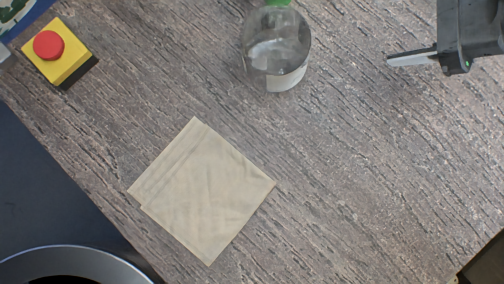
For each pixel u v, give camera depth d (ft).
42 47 2.569
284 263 2.691
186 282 2.690
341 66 2.796
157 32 2.835
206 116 2.781
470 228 2.693
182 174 2.735
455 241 2.687
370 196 2.720
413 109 2.764
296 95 2.784
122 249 3.133
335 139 2.755
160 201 2.722
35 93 2.811
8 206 5.317
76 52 2.648
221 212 2.711
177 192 2.726
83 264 2.802
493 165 2.725
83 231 5.277
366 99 2.775
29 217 5.302
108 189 2.749
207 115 2.781
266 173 2.742
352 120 2.764
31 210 5.309
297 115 2.772
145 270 2.871
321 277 2.680
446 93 2.770
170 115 2.785
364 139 2.752
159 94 2.798
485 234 2.688
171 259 2.704
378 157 2.741
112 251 2.883
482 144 2.738
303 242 2.701
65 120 2.792
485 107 2.759
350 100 2.776
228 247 2.705
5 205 5.319
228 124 2.774
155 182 2.737
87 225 5.282
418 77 2.782
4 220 5.303
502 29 1.919
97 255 2.805
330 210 2.716
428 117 2.758
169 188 2.729
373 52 2.801
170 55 2.820
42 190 5.329
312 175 2.737
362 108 2.770
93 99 2.802
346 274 2.680
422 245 2.688
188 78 2.805
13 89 2.816
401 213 2.708
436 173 2.726
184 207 2.717
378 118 2.763
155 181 2.738
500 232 4.583
